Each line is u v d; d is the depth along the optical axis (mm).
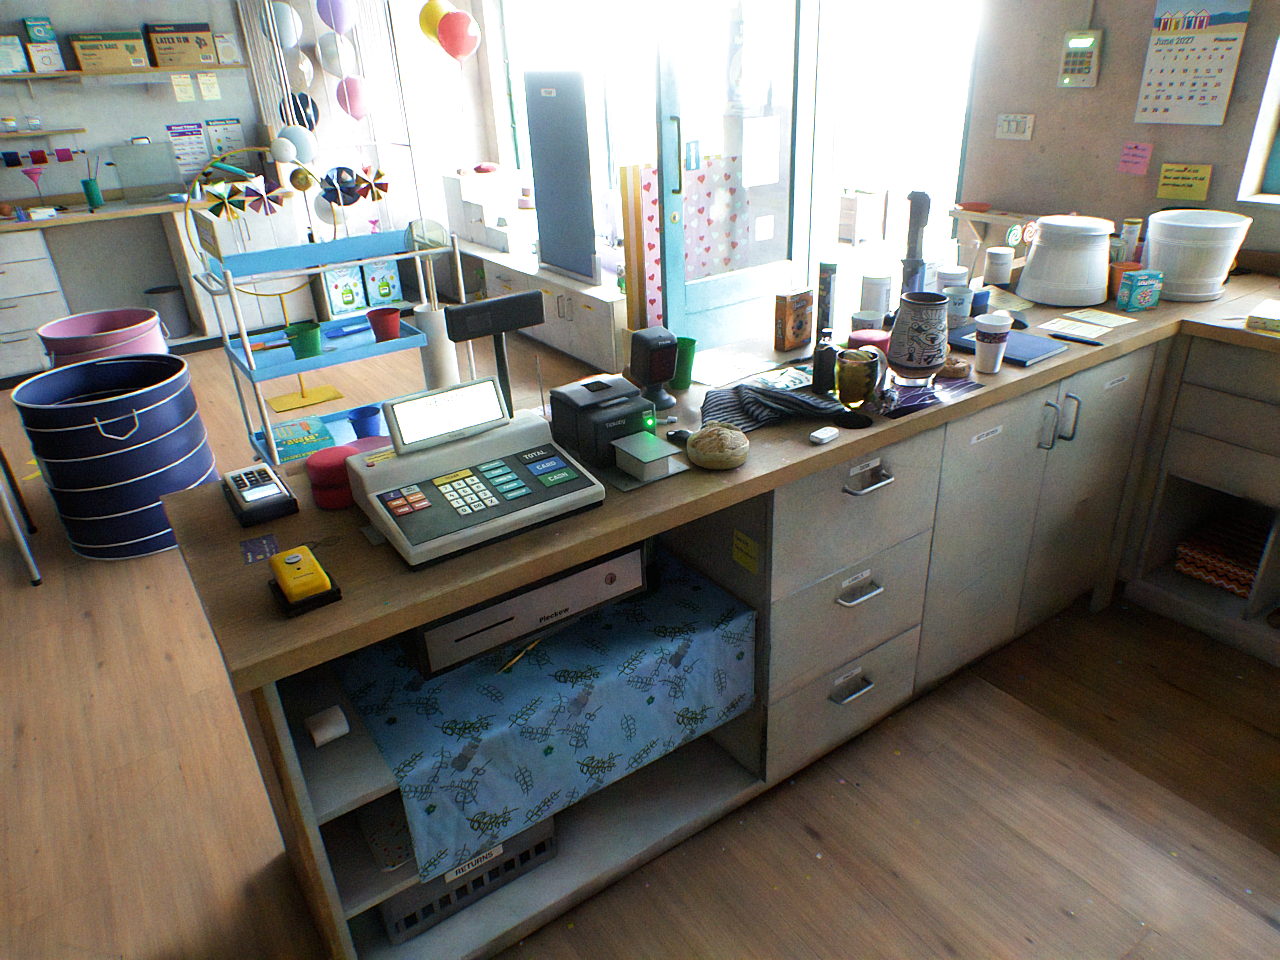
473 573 1303
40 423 3004
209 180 5681
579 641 1699
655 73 3484
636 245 4324
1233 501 2819
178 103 5520
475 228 5970
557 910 1801
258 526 1470
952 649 2222
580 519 1439
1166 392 2363
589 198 4575
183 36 5248
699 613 1764
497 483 1444
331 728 1458
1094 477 2332
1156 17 2674
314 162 6100
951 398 1840
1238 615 2426
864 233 7567
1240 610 2446
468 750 1455
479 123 6657
